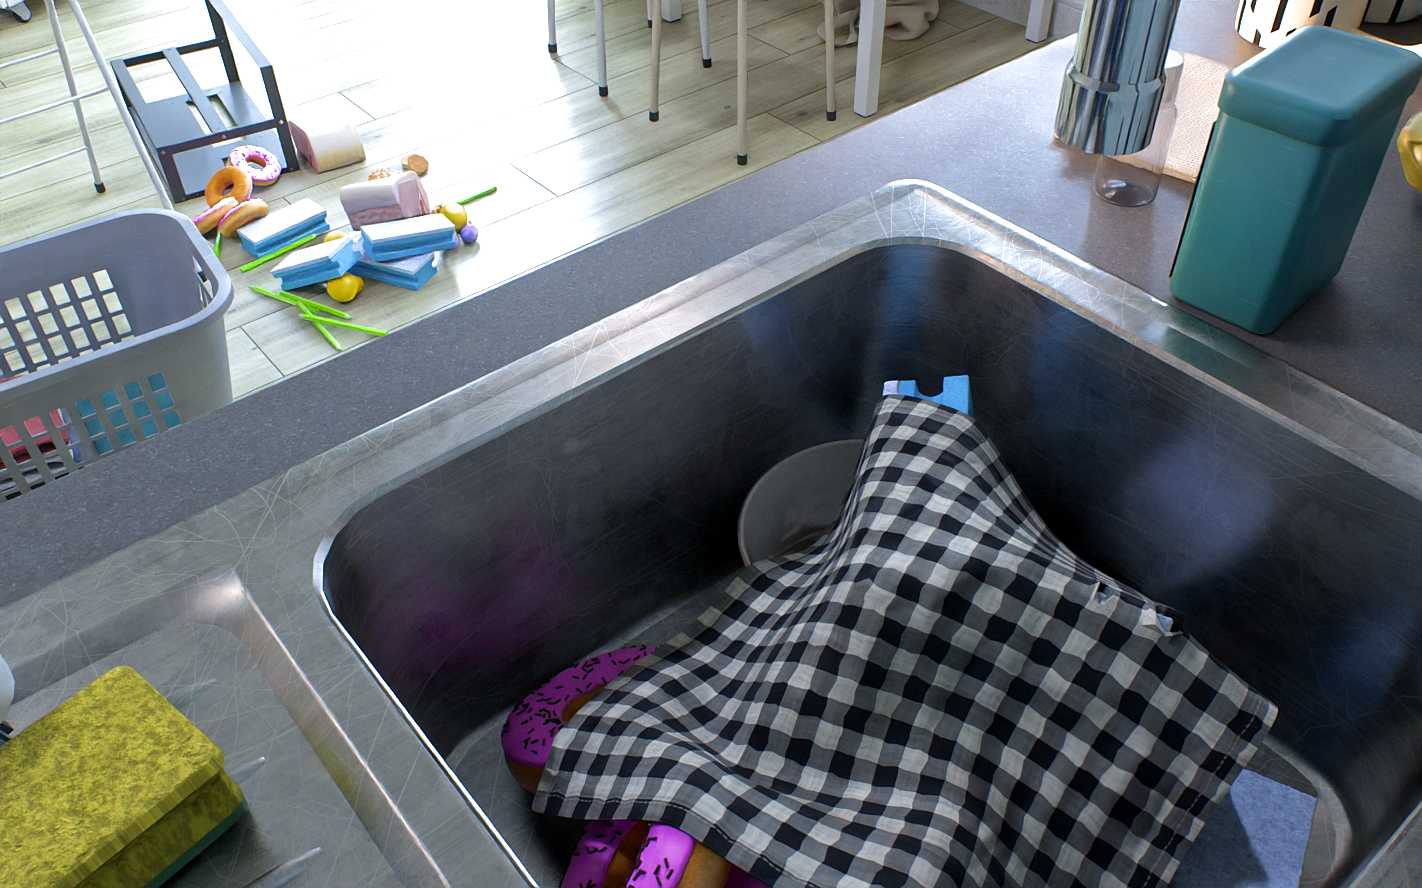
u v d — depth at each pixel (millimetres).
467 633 589
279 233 2322
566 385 565
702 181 2527
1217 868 508
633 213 2433
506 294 627
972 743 510
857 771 507
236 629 463
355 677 438
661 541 655
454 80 2920
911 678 511
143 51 3080
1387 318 599
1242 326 590
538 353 582
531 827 581
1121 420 611
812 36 3084
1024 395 657
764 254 645
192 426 551
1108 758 496
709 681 564
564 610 629
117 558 483
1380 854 382
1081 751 500
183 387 1787
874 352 699
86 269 1938
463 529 555
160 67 3004
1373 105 520
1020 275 630
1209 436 573
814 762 508
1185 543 609
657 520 645
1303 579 562
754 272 635
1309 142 521
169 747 384
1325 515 540
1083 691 494
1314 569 555
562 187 2518
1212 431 571
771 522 675
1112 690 491
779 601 589
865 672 509
